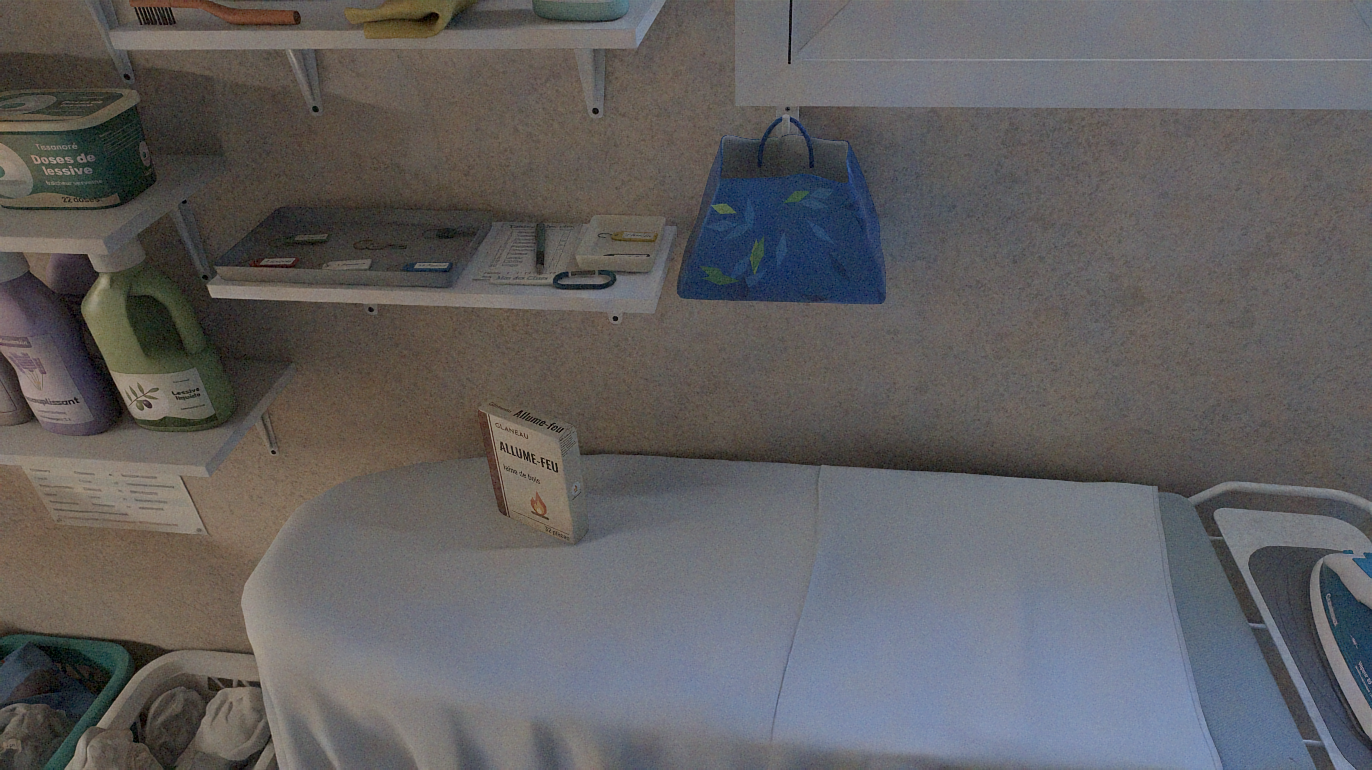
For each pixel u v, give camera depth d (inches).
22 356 45.11
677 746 37.37
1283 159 39.44
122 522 63.88
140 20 35.71
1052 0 37.05
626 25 33.06
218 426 48.38
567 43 33.27
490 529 46.85
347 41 34.29
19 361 45.45
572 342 49.97
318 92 43.30
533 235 44.60
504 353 51.02
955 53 38.72
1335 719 36.81
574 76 41.35
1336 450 47.66
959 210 42.68
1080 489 47.49
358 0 37.98
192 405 46.95
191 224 48.55
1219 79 37.68
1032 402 48.37
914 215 43.12
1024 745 35.60
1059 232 42.68
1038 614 40.72
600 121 42.42
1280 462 48.55
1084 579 42.66
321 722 42.36
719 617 41.63
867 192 41.21
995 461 50.97
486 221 44.24
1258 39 36.90
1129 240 42.46
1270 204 40.64
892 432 50.72
